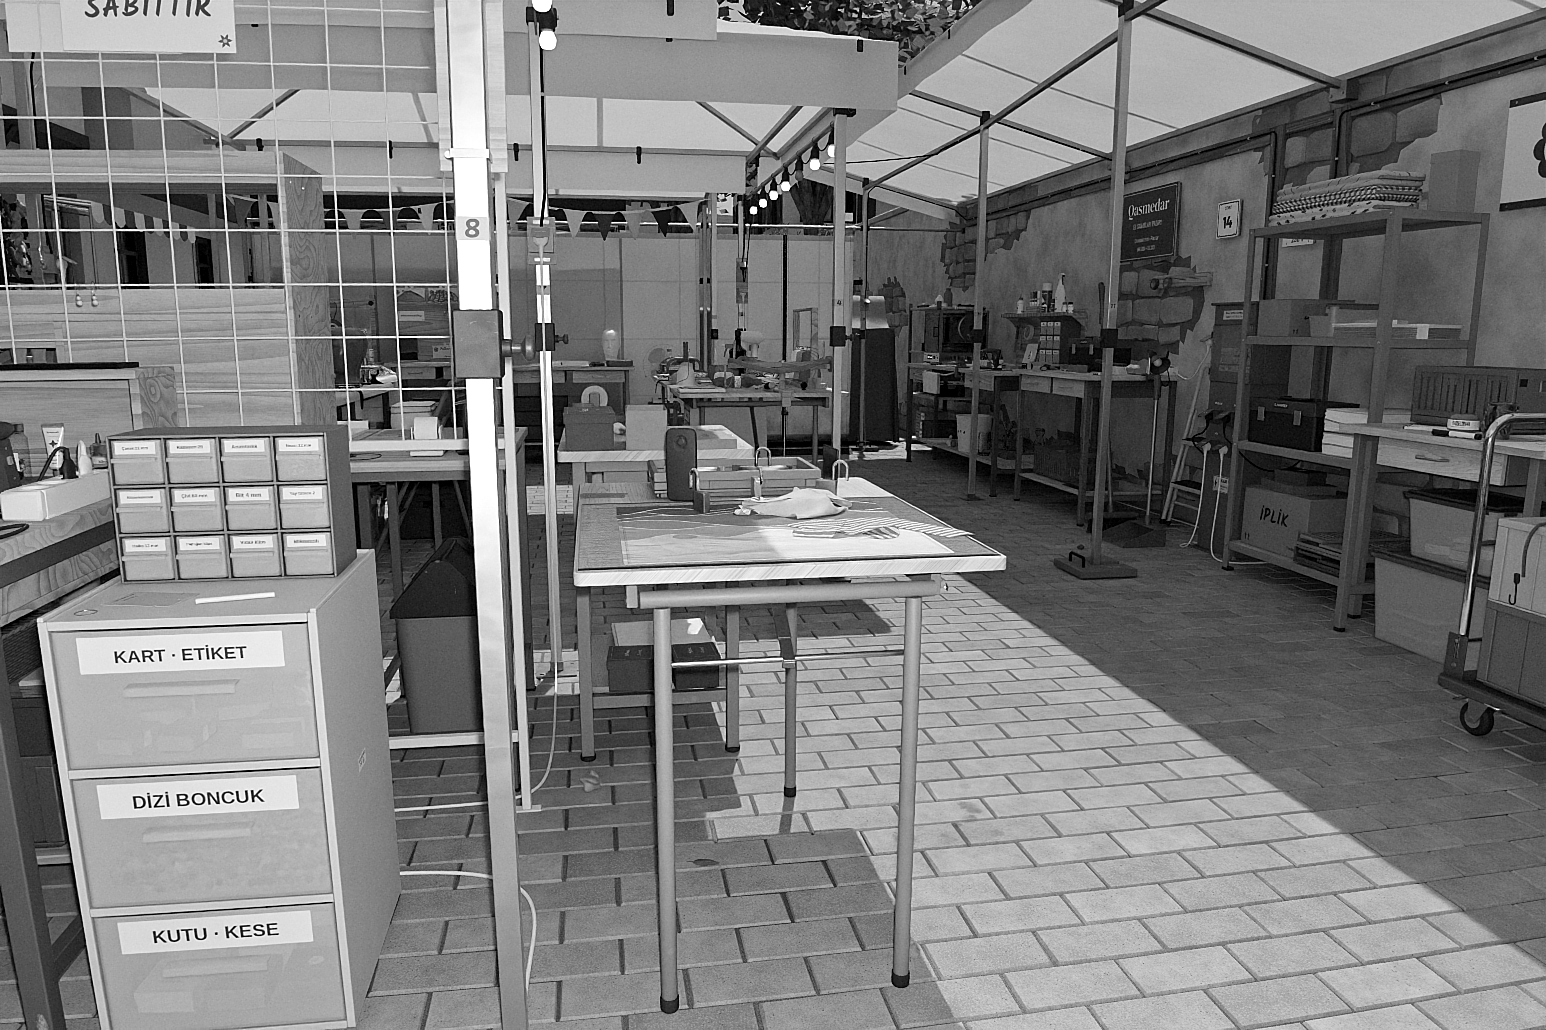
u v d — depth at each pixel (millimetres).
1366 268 4085
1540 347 3313
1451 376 3218
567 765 2366
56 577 1455
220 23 1764
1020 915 1753
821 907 1781
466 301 1150
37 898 1316
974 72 5236
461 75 1105
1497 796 2186
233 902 1364
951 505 5966
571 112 5508
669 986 1485
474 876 1874
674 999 1492
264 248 5959
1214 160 5092
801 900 1803
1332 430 3711
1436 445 2994
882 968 1606
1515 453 2689
